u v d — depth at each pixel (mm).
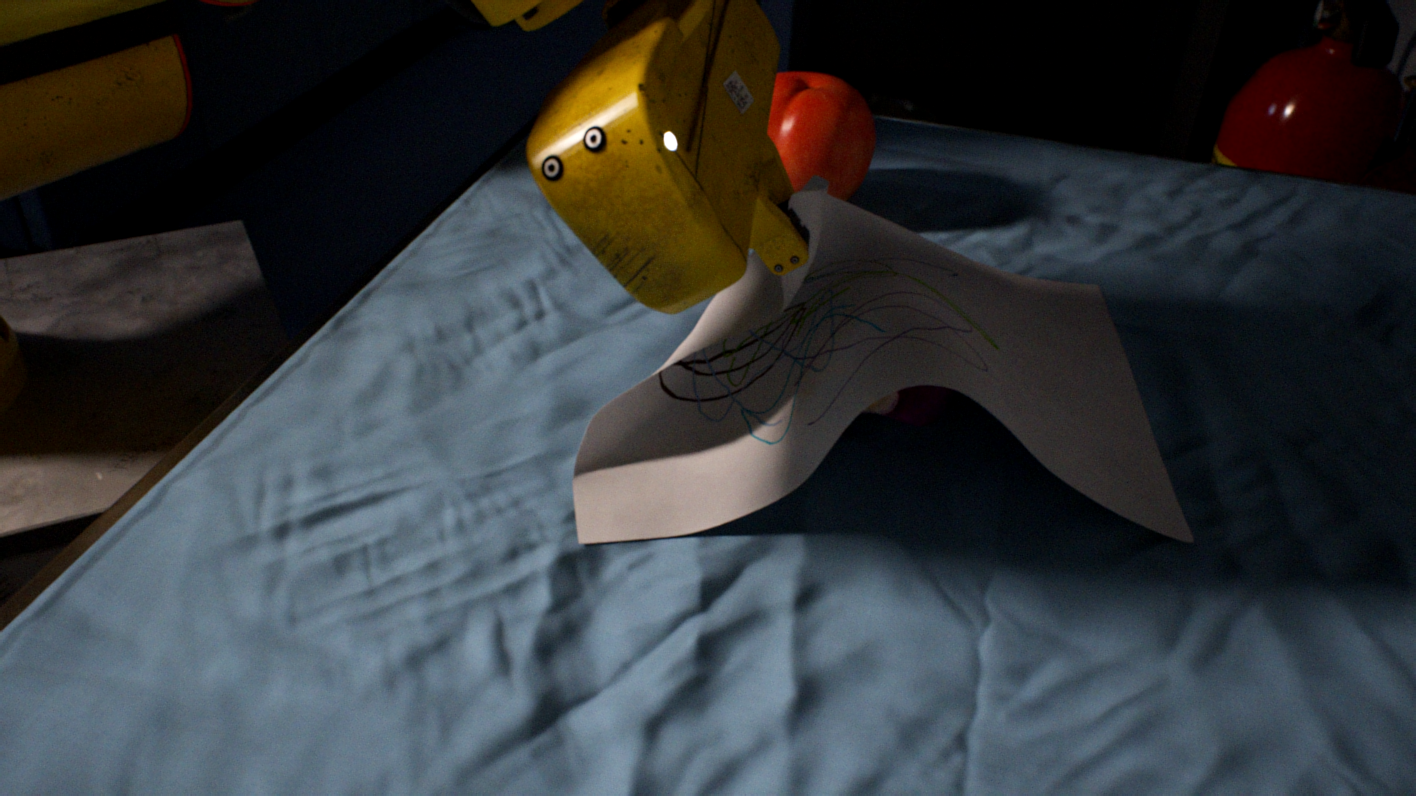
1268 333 609
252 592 432
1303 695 411
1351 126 1069
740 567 452
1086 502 492
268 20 2616
